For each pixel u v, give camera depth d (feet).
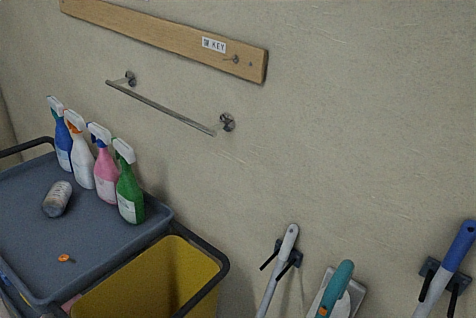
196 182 3.356
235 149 2.835
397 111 1.915
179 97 3.003
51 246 3.150
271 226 2.946
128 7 2.939
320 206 2.528
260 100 2.473
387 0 1.723
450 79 1.694
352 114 2.086
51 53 4.131
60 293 2.652
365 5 1.795
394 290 2.423
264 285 3.357
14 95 5.474
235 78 2.532
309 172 2.465
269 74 2.336
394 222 2.207
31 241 3.172
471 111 1.694
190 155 3.241
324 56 2.046
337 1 1.873
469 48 1.596
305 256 2.839
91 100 3.985
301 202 2.627
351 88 2.024
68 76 4.098
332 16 1.922
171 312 4.126
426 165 1.936
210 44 2.478
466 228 1.869
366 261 2.472
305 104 2.259
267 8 2.146
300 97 2.261
